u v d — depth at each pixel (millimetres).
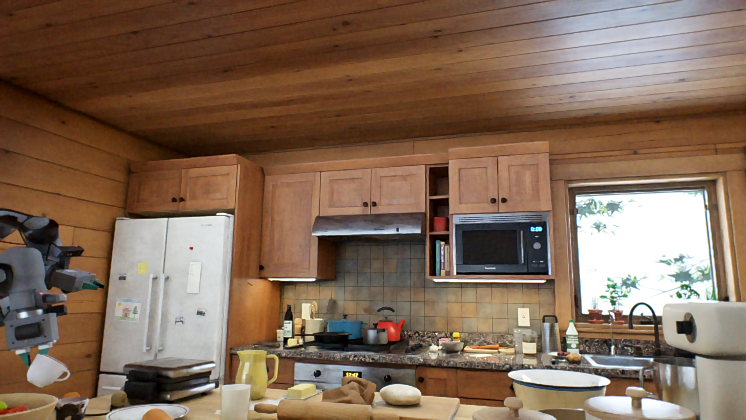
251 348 3054
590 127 3255
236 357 3081
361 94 2838
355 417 1271
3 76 2662
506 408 829
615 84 2657
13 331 1307
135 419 1312
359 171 3343
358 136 3605
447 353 2936
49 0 1952
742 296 2821
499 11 1986
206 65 2499
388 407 1417
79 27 2151
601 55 2338
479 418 760
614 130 3206
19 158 2785
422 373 2713
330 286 3621
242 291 3241
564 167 3240
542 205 2860
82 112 3190
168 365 1562
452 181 3050
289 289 3719
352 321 3258
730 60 2370
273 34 2188
